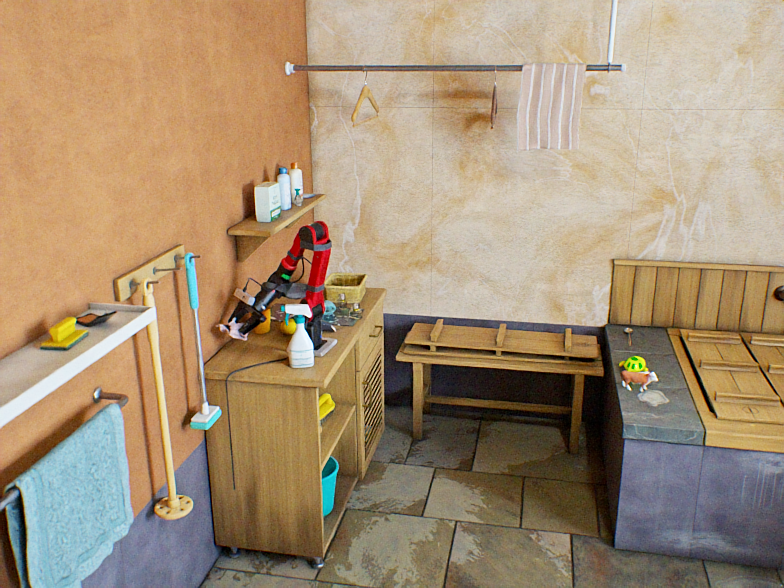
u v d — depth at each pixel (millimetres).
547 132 3088
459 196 3565
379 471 3363
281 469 2613
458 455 3487
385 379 3938
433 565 2764
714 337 3334
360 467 3138
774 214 3317
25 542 1627
